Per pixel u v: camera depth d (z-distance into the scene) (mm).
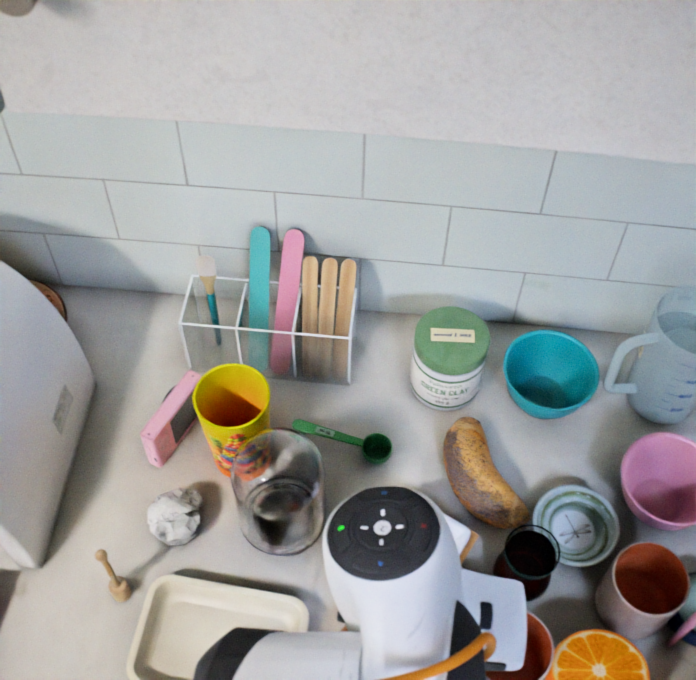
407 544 508
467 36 446
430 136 502
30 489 887
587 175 920
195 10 448
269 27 452
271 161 948
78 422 1010
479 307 1114
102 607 900
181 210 1023
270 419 1041
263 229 1022
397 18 441
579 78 459
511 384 1005
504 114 484
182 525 915
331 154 933
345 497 983
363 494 542
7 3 419
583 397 1027
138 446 1015
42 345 921
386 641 494
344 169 948
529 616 829
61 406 956
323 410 1050
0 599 900
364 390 1068
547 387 1072
